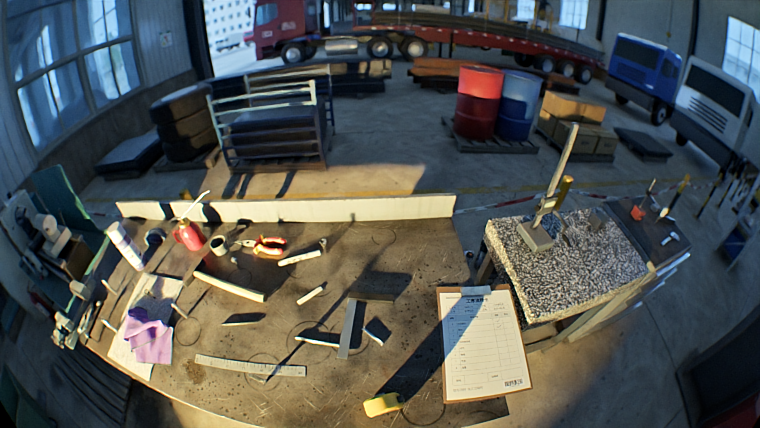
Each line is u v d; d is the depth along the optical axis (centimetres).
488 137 306.6
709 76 214.8
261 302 61.0
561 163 59.8
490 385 42.4
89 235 84.5
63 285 50.9
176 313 52.8
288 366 47.0
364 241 81.1
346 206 84.3
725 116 188.2
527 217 84.4
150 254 68.8
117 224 53.5
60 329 22.9
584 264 64.5
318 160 265.0
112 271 57.8
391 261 74.5
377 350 52.1
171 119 235.5
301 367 47.2
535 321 54.7
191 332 49.2
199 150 278.7
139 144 288.2
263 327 54.8
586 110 299.0
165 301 54.7
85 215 76.1
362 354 51.2
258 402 38.3
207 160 273.2
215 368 42.8
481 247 146.3
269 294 63.4
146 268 63.3
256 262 72.3
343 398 41.9
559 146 304.9
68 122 196.6
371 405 36.7
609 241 70.8
